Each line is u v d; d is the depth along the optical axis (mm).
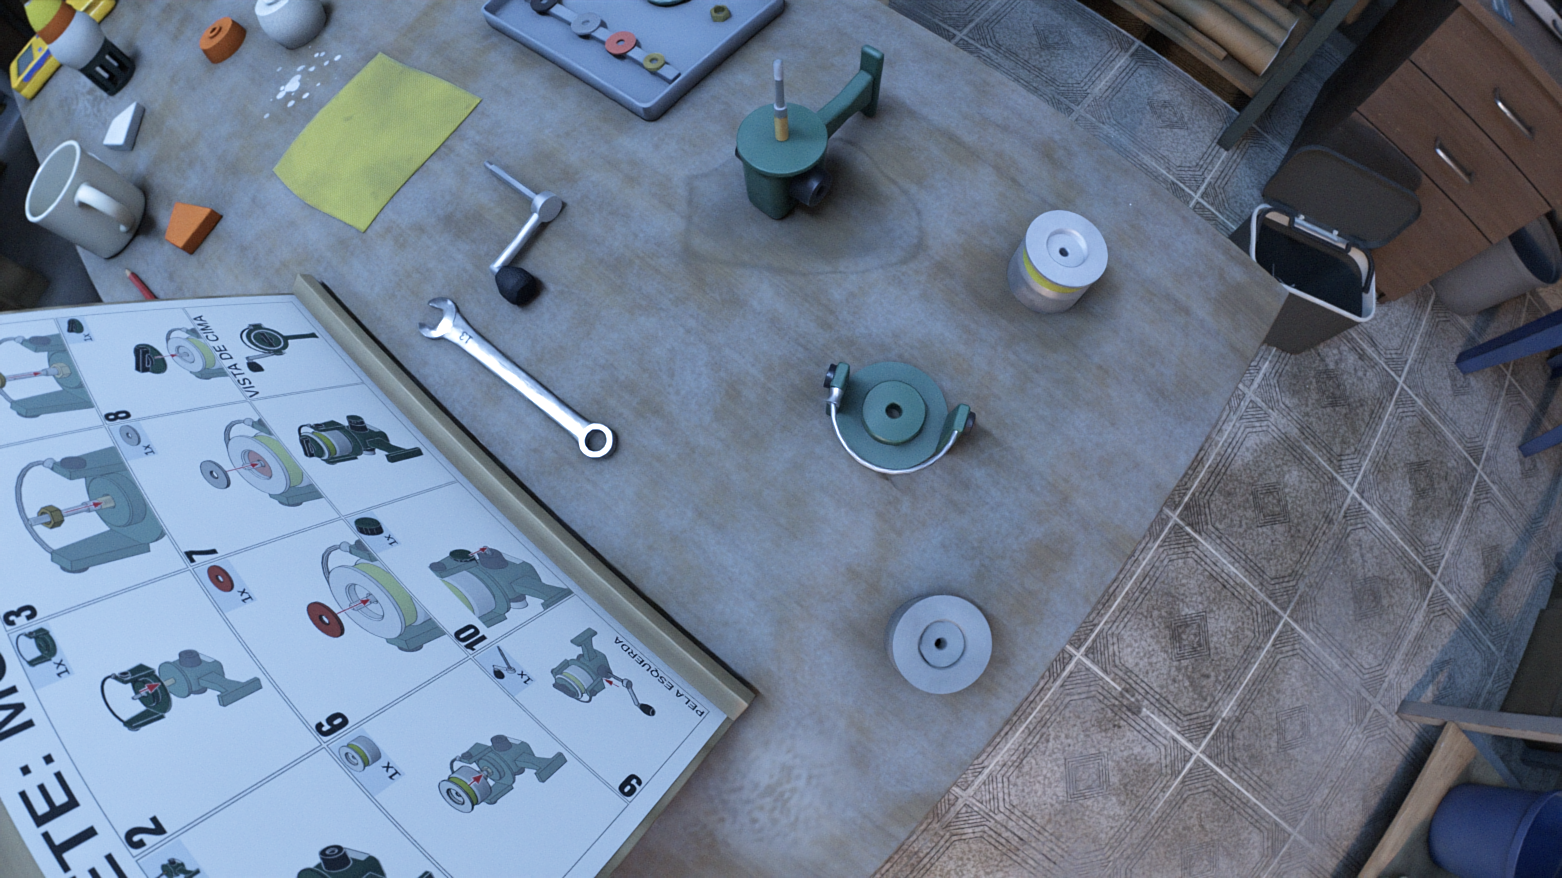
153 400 286
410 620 300
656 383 432
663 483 420
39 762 140
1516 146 774
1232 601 1220
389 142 476
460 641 310
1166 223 446
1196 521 1252
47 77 534
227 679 217
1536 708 1022
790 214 452
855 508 414
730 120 468
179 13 536
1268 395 1296
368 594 296
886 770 385
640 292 444
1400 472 1255
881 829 378
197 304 360
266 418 335
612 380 433
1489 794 844
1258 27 1217
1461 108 825
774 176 393
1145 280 438
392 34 501
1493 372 1292
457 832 232
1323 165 991
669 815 382
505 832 245
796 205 453
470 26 497
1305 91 1449
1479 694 1146
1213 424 418
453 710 277
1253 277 437
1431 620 1189
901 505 414
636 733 330
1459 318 1322
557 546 394
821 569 408
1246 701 1181
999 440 420
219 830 173
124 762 165
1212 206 1381
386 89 487
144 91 514
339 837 201
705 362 434
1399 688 1165
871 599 404
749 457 422
